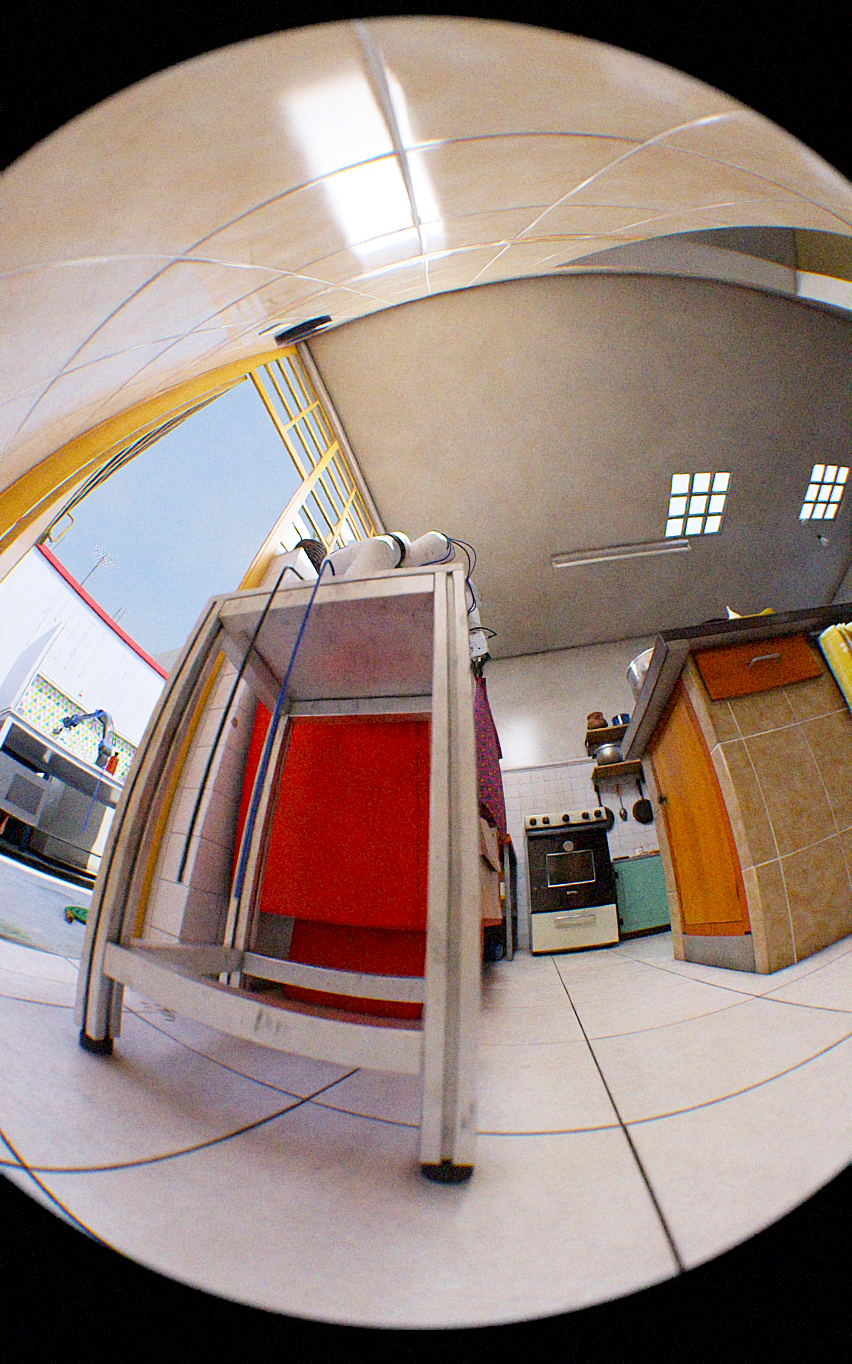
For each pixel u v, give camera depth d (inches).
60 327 4.71
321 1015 8.19
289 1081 9.73
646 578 112.70
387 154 3.77
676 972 26.05
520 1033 18.00
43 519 22.39
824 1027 4.59
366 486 93.66
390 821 25.80
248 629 20.74
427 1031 7.35
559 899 70.46
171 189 2.23
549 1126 6.47
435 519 102.22
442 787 12.02
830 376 40.96
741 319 42.19
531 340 61.11
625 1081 8.49
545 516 98.91
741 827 22.71
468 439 82.69
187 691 17.09
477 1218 2.33
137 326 8.96
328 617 19.89
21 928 13.79
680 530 96.71
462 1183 3.88
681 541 97.89
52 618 94.54
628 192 5.94
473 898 9.68
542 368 66.20
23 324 3.10
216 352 26.17
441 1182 3.95
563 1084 9.65
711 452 73.83
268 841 23.40
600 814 78.00
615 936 61.85
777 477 72.85
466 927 9.17
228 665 37.86
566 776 113.21
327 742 30.67
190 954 13.52
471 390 72.43
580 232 14.28
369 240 11.64
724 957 21.54
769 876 18.97
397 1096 9.65
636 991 23.37
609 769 103.50
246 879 20.70
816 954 12.81
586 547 105.90
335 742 30.45
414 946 27.04
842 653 23.07
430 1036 7.24
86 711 88.77
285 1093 8.57
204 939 22.30
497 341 62.27
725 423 65.99
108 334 7.73
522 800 113.14
